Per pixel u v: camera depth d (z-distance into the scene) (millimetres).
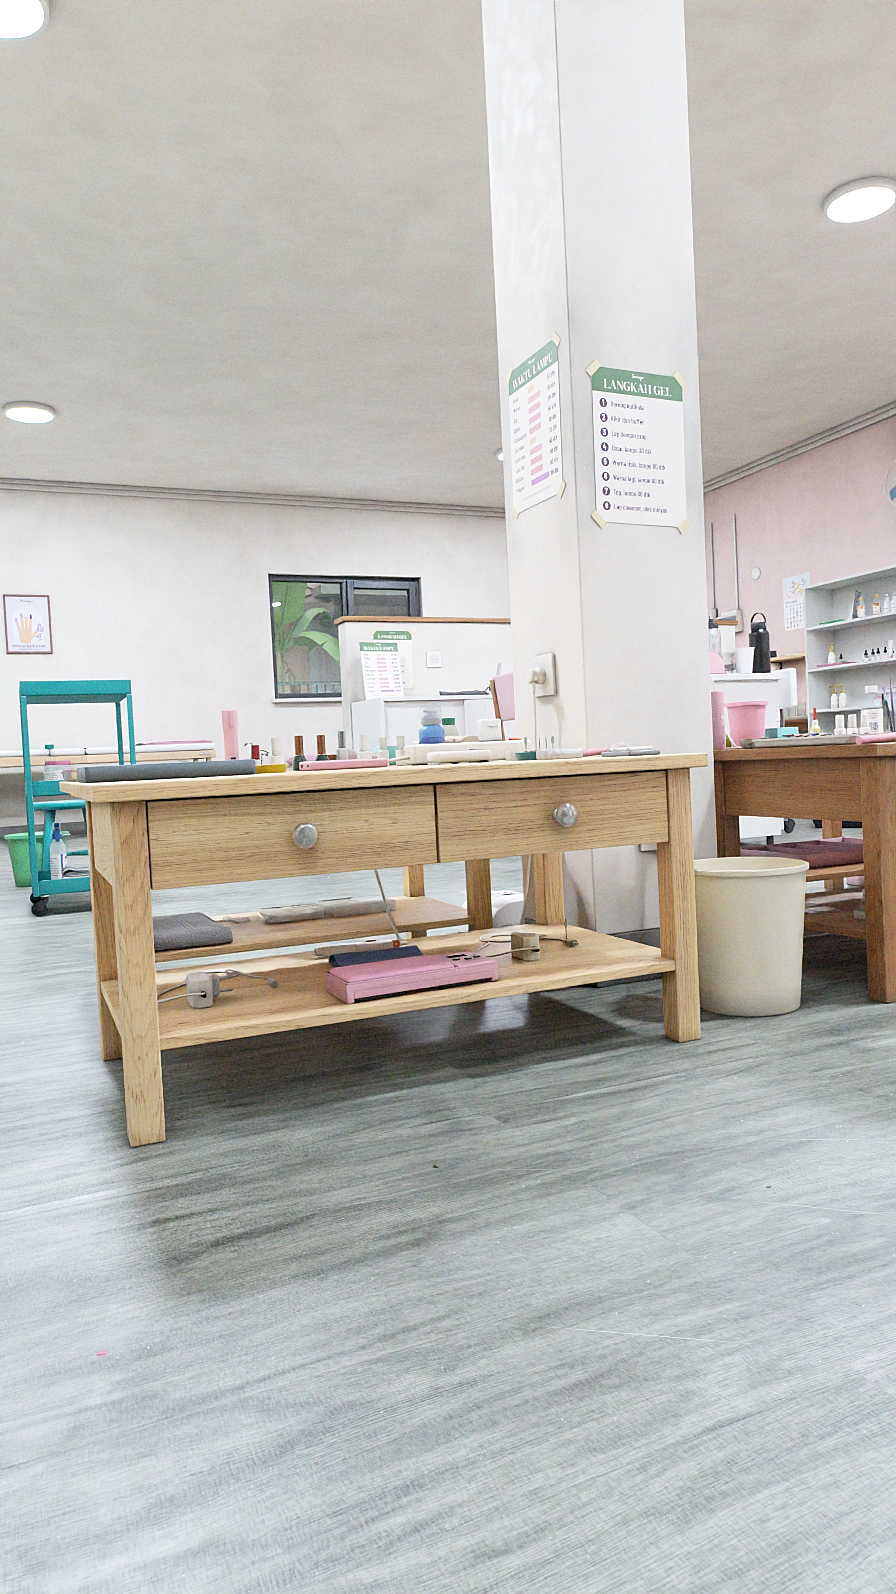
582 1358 772
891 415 7030
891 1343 771
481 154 3863
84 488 7971
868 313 5486
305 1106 1371
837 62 3437
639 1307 838
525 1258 929
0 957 2635
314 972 1616
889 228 4579
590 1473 648
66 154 3737
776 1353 766
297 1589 568
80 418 6507
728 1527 598
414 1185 1100
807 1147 1150
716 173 4070
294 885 3896
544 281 1997
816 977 1971
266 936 2041
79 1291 909
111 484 8023
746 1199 1027
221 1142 1254
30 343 5347
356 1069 1525
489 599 9423
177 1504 639
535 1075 1455
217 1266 942
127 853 1242
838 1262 895
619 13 1961
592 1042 1606
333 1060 1577
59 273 4618
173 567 8272
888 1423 682
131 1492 652
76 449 7121
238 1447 690
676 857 1570
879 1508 607
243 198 4083
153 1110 1258
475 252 4613
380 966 1460
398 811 1388
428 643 5307
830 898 2174
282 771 1722
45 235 4289
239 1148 1231
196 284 4787
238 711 8500
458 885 3653
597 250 1948
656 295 2004
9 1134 1319
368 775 1345
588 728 1954
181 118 3563
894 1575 558
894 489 6746
